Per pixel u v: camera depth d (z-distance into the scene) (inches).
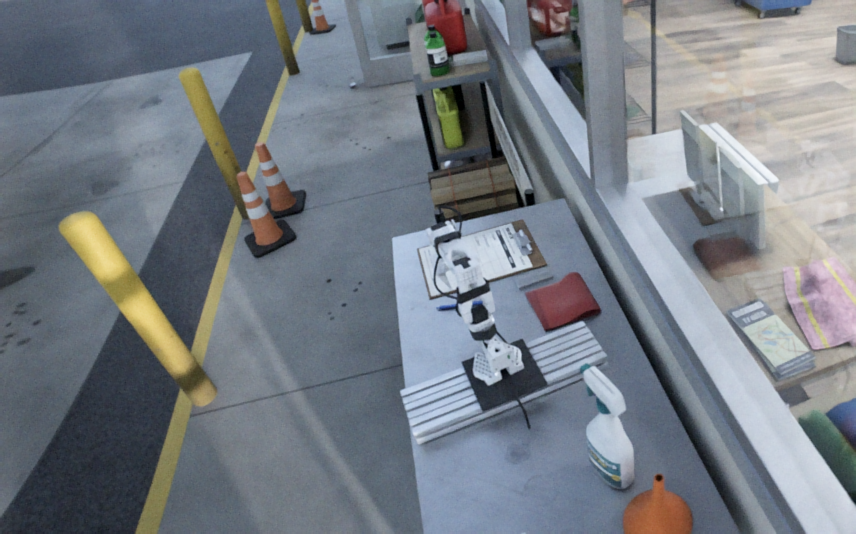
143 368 97.13
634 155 87.53
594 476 42.78
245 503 76.47
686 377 46.58
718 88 185.17
